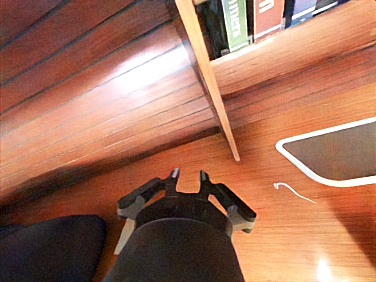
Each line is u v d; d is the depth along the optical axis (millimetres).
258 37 138
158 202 110
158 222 68
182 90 336
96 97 330
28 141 391
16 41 240
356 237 158
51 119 353
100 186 471
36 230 223
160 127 420
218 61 127
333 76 343
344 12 98
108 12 225
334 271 145
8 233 243
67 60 270
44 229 221
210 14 163
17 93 299
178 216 95
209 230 66
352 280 136
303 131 318
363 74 346
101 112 360
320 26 105
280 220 198
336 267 146
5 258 174
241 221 100
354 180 198
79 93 317
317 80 351
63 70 281
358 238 157
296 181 234
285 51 119
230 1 120
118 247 240
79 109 345
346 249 154
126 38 252
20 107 321
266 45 115
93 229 258
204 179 163
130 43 261
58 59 267
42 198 575
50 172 498
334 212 183
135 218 94
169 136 452
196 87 333
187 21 99
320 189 210
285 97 377
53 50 256
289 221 193
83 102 334
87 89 314
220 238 64
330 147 257
